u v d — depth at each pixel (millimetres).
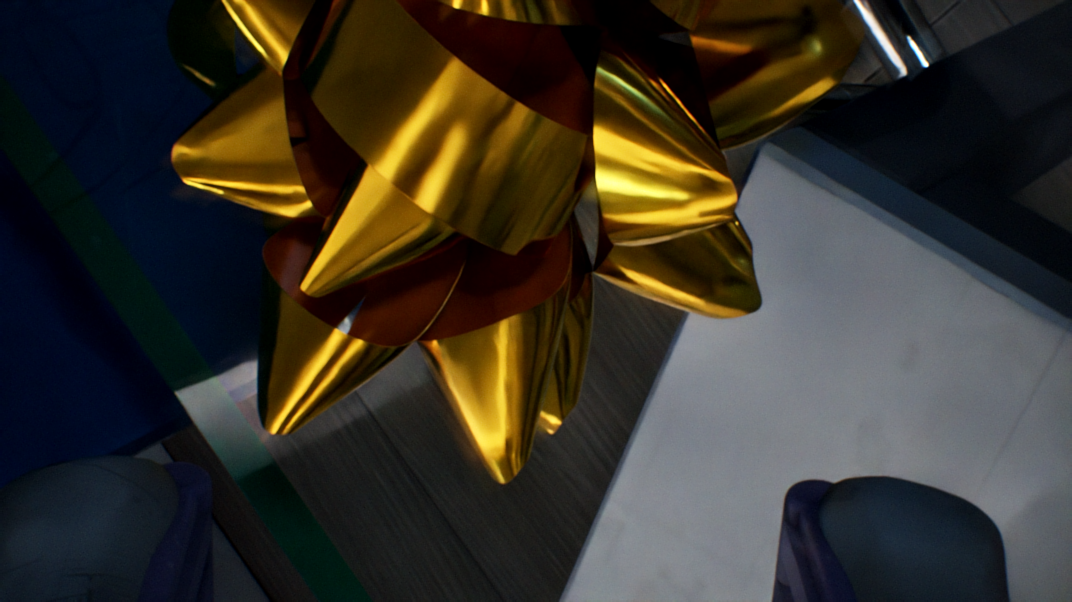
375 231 212
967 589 123
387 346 218
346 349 220
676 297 218
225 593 1313
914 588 121
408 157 205
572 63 211
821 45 200
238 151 224
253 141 223
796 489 132
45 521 122
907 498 129
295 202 222
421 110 202
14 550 121
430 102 201
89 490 125
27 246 346
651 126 194
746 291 214
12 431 327
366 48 205
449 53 199
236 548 1340
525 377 209
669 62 218
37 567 119
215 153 225
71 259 348
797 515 131
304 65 214
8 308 338
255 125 223
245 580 1329
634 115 195
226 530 1341
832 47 200
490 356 210
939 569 123
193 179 227
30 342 336
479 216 205
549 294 215
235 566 1331
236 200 226
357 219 213
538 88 215
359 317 228
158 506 125
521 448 211
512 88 220
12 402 329
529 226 205
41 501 124
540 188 202
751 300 215
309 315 221
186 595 121
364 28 204
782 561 133
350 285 216
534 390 209
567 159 201
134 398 339
